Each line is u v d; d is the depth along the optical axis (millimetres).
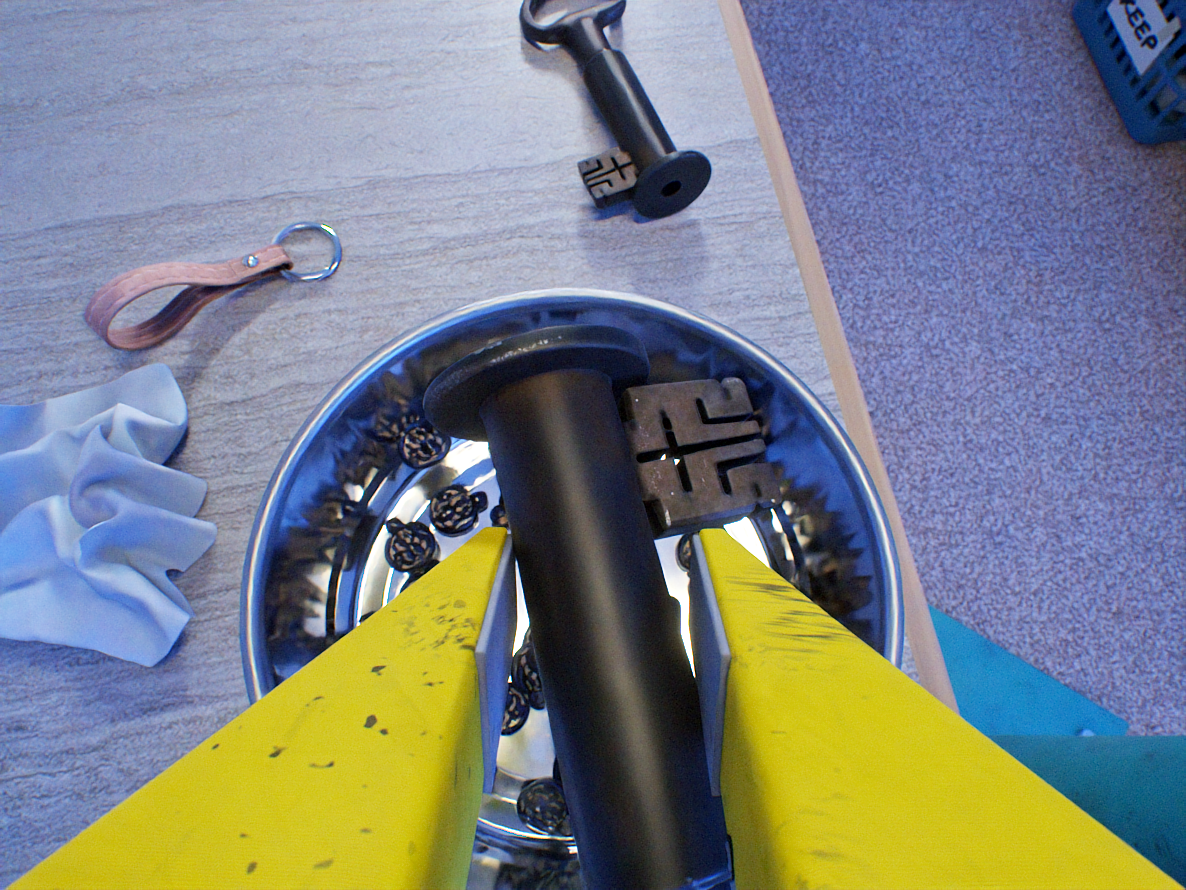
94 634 303
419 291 363
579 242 376
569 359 125
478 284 366
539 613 121
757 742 83
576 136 394
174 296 356
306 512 272
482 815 295
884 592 257
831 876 65
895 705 87
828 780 76
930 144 1426
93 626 304
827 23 1502
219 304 356
